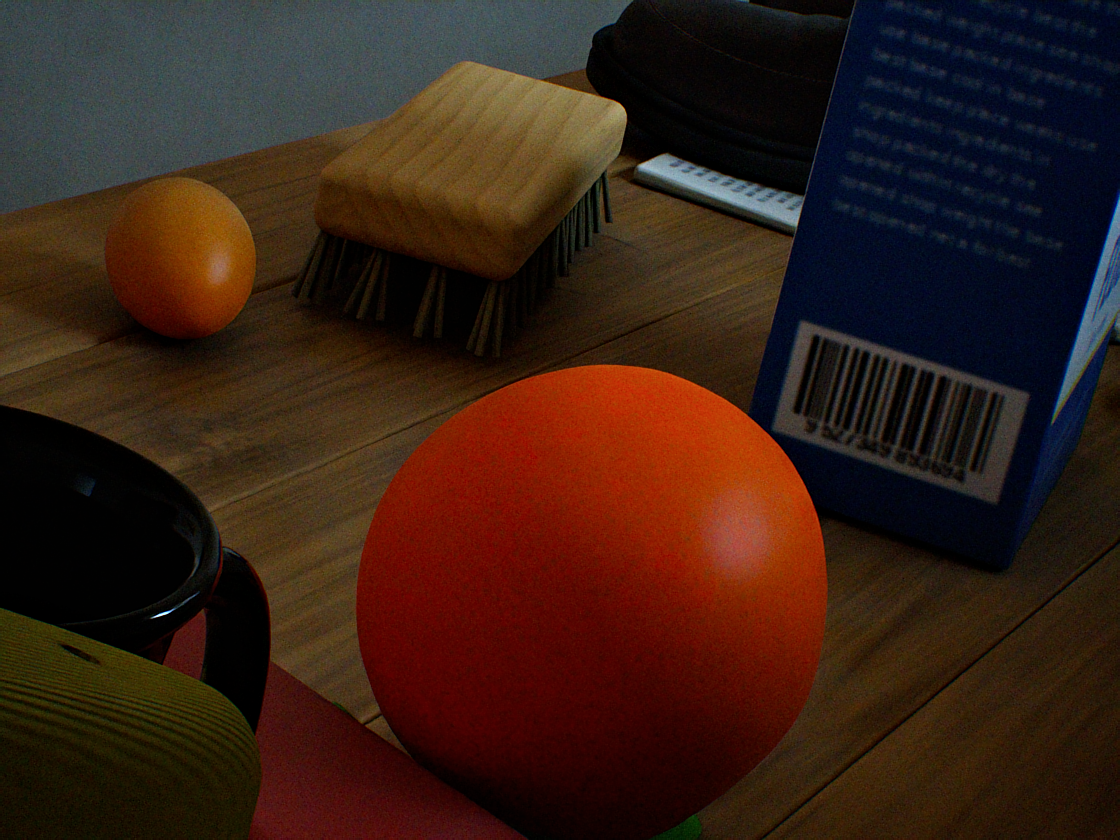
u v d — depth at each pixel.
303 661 0.665
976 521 0.800
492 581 0.533
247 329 0.859
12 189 2.066
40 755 0.074
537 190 0.888
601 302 0.952
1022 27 0.755
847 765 0.677
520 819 0.561
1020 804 0.674
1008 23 0.756
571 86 1.205
